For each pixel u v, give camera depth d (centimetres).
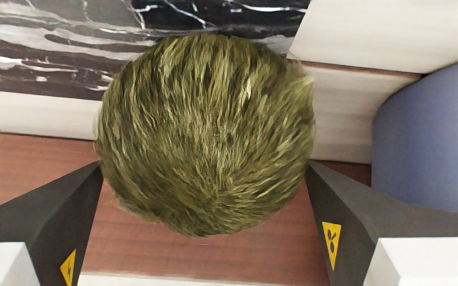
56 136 25.1
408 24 12.8
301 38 13.9
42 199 10.2
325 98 18.0
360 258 9.2
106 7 12.7
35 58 15.9
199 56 11.0
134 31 13.8
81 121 22.4
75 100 19.8
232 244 23.3
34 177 23.6
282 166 11.3
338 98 17.9
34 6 12.9
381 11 12.3
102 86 17.9
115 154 11.9
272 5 12.2
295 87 12.4
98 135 13.0
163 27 13.5
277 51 14.5
